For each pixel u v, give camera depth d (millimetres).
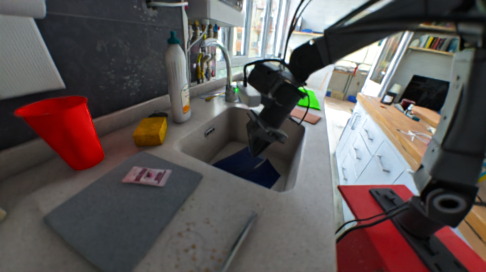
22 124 240
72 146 235
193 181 277
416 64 2394
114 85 377
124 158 310
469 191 183
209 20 705
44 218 181
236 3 742
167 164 306
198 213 228
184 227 206
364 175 978
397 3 163
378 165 850
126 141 362
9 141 229
